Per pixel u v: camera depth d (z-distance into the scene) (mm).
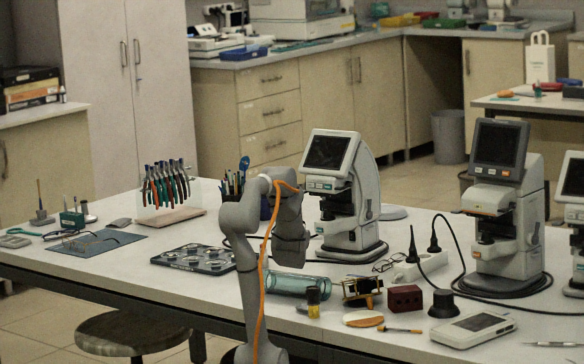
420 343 2668
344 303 2968
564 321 2735
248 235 3606
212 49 6732
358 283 2944
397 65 7706
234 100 6590
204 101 6745
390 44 7622
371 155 3297
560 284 2993
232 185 3863
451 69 8167
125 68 6257
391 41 7628
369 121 7532
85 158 5867
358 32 7602
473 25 7395
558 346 2587
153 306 3204
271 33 7382
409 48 7750
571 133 5803
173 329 3572
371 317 2832
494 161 2941
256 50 6650
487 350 2597
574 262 2786
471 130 7518
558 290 2950
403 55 7735
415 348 2640
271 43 7151
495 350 2594
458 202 6821
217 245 3546
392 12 8506
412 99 7835
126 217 3868
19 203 5579
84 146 5854
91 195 5923
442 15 8234
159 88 6464
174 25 6499
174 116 6574
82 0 5980
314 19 7256
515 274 2987
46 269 3486
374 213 3337
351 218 3276
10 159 5511
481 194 2920
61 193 5772
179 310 3143
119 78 6233
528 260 2981
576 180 2783
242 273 2518
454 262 3235
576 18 7590
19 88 5763
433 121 7773
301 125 7016
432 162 7869
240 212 2457
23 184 5586
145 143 6427
